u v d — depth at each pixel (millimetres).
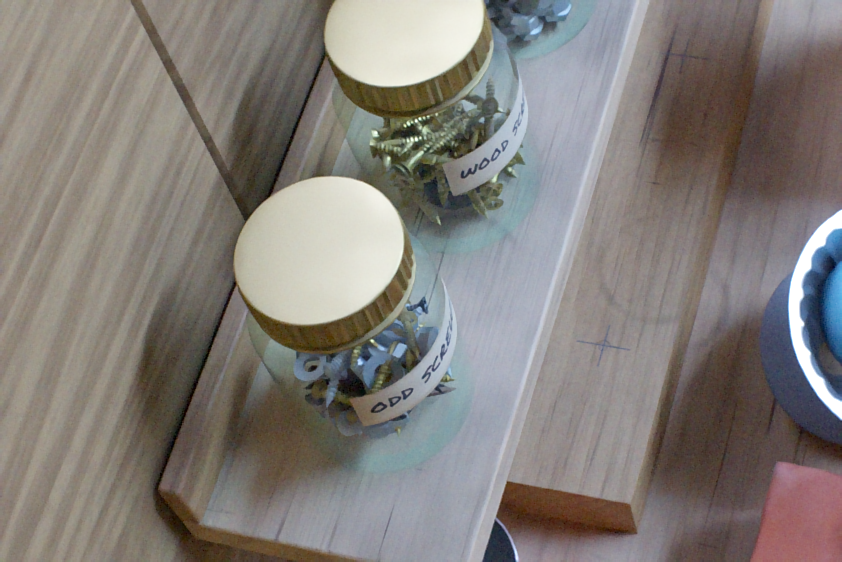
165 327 694
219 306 737
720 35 995
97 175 626
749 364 934
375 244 638
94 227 630
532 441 897
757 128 1003
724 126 965
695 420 924
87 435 648
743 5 1002
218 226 724
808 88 1010
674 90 983
